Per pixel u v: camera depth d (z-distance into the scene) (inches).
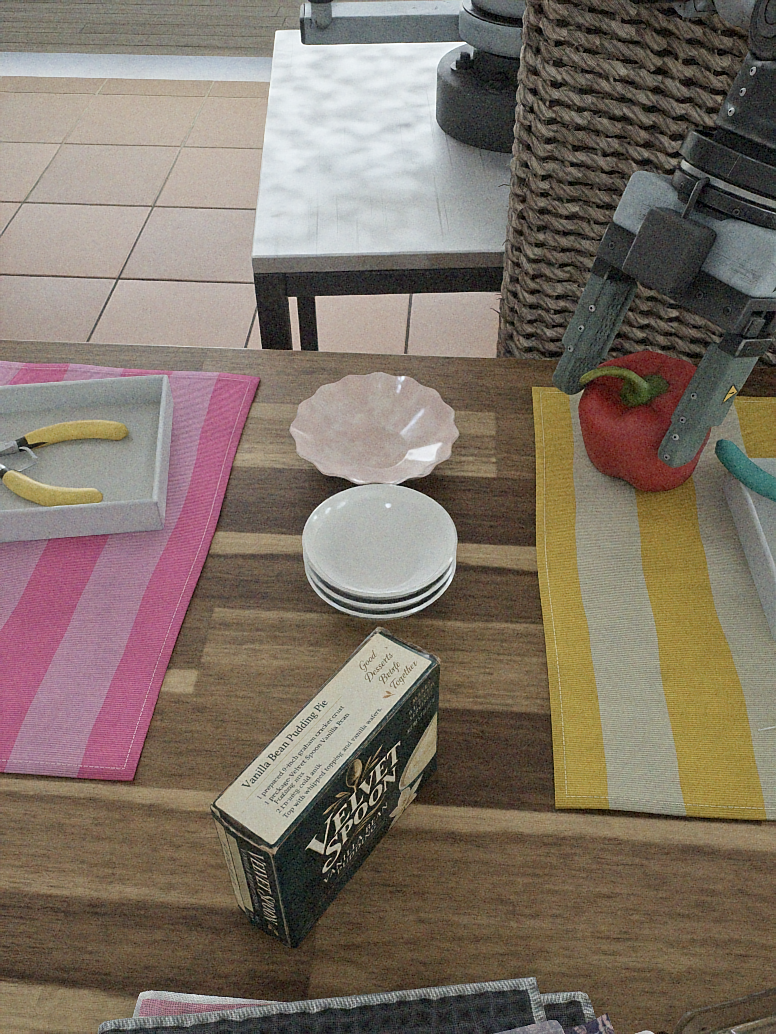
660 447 21.37
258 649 20.79
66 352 28.31
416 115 36.46
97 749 19.02
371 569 21.22
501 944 16.44
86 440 25.25
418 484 24.33
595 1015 15.65
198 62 119.59
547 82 24.24
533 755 18.96
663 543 22.80
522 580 22.10
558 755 18.87
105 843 17.75
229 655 20.68
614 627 21.06
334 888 16.62
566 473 24.46
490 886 17.14
